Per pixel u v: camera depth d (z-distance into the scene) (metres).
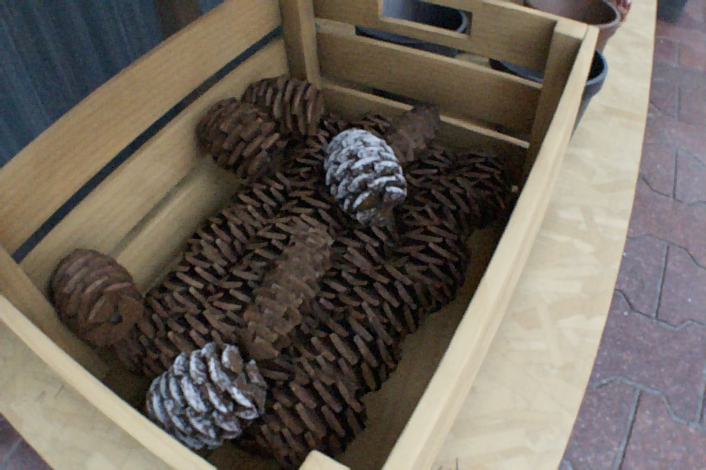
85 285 0.322
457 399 0.245
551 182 0.340
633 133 0.581
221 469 0.343
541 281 0.448
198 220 0.479
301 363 0.331
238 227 0.437
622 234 0.477
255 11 0.434
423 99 0.488
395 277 0.362
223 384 0.273
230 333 0.342
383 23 0.446
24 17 0.580
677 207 0.784
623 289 0.686
